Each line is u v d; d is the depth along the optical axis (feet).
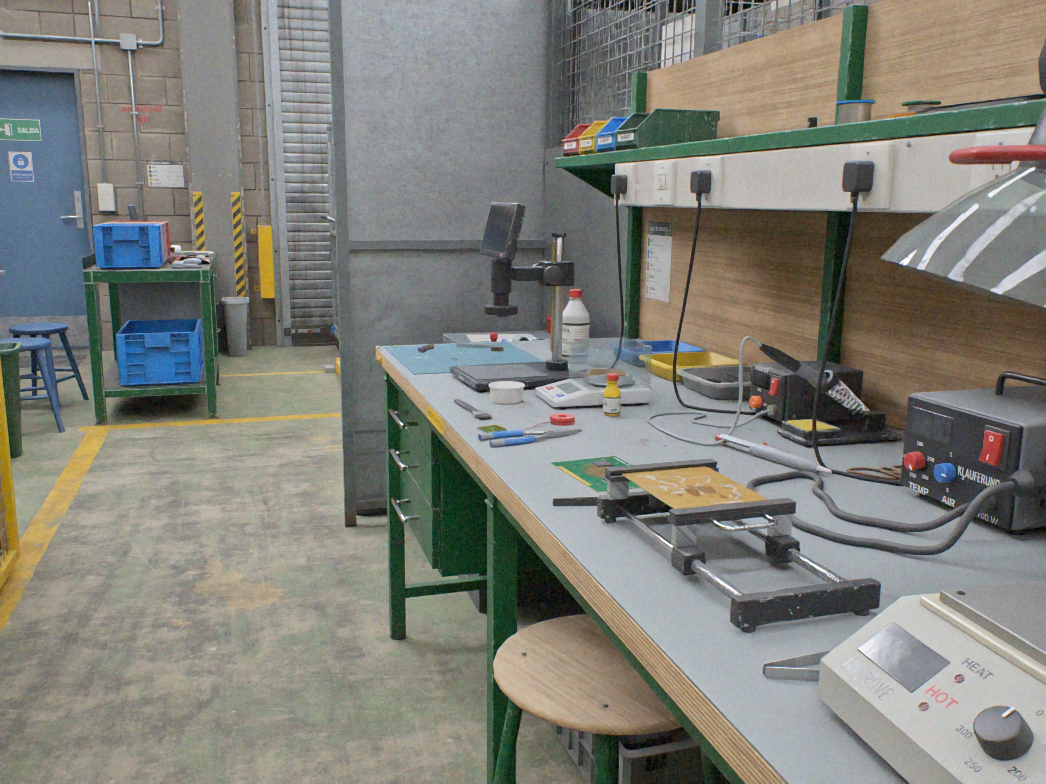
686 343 7.617
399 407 8.011
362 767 6.631
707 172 5.493
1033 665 1.982
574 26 10.841
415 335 11.313
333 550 10.662
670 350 7.763
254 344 25.147
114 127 23.246
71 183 23.528
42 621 8.875
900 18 5.125
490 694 4.984
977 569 3.301
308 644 8.431
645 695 4.007
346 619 8.929
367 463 11.453
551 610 9.152
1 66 22.347
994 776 1.843
